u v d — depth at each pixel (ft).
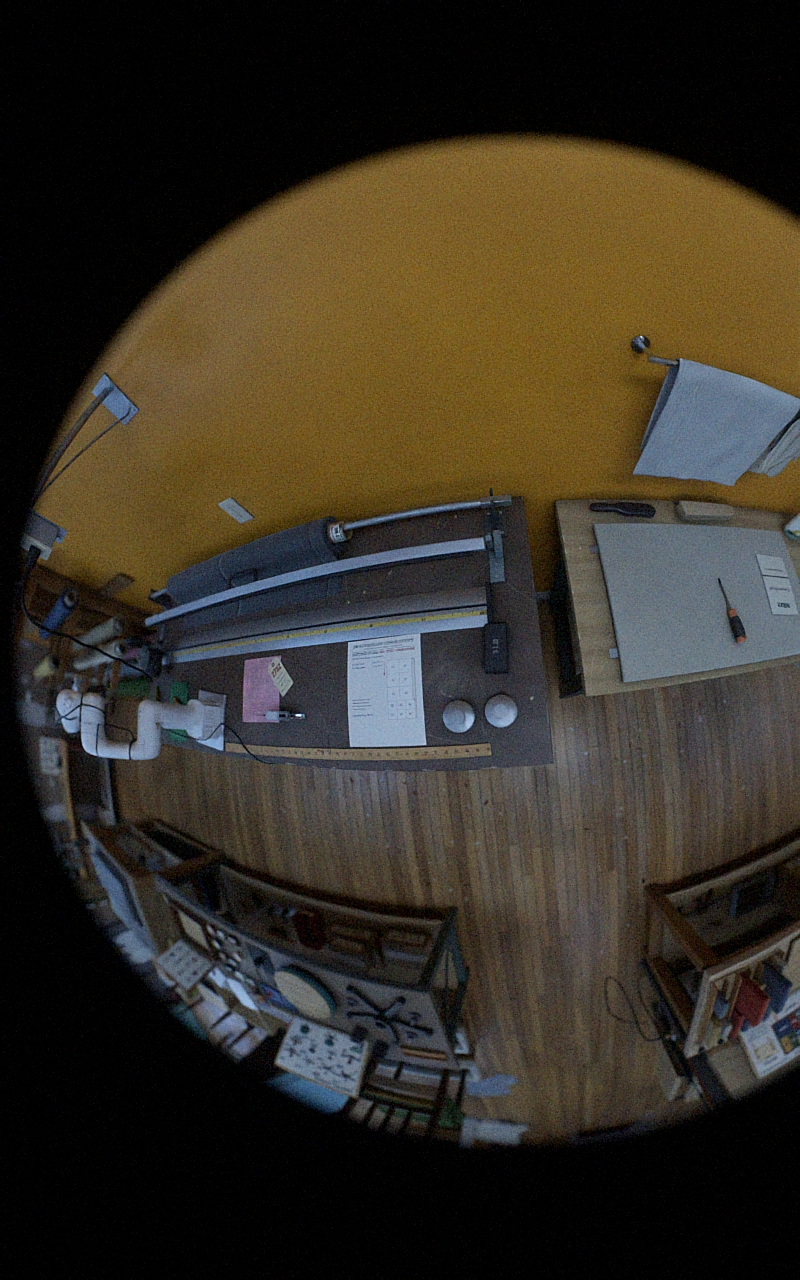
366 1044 1.402
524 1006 3.397
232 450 1.403
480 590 2.472
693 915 3.491
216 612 2.530
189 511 1.730
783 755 4.631
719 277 0.629
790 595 2.462
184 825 4.184
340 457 1.890
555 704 5.068
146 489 1.197
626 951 3.758
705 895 3.589
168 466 1.168
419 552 2.169
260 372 0.959
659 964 3.111
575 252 0.673
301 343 0.910
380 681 2.311
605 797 4.648
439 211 0.407
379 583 2.531
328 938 3.148
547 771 4.791
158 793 4.336
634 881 4.203
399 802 4.664
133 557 1.807
